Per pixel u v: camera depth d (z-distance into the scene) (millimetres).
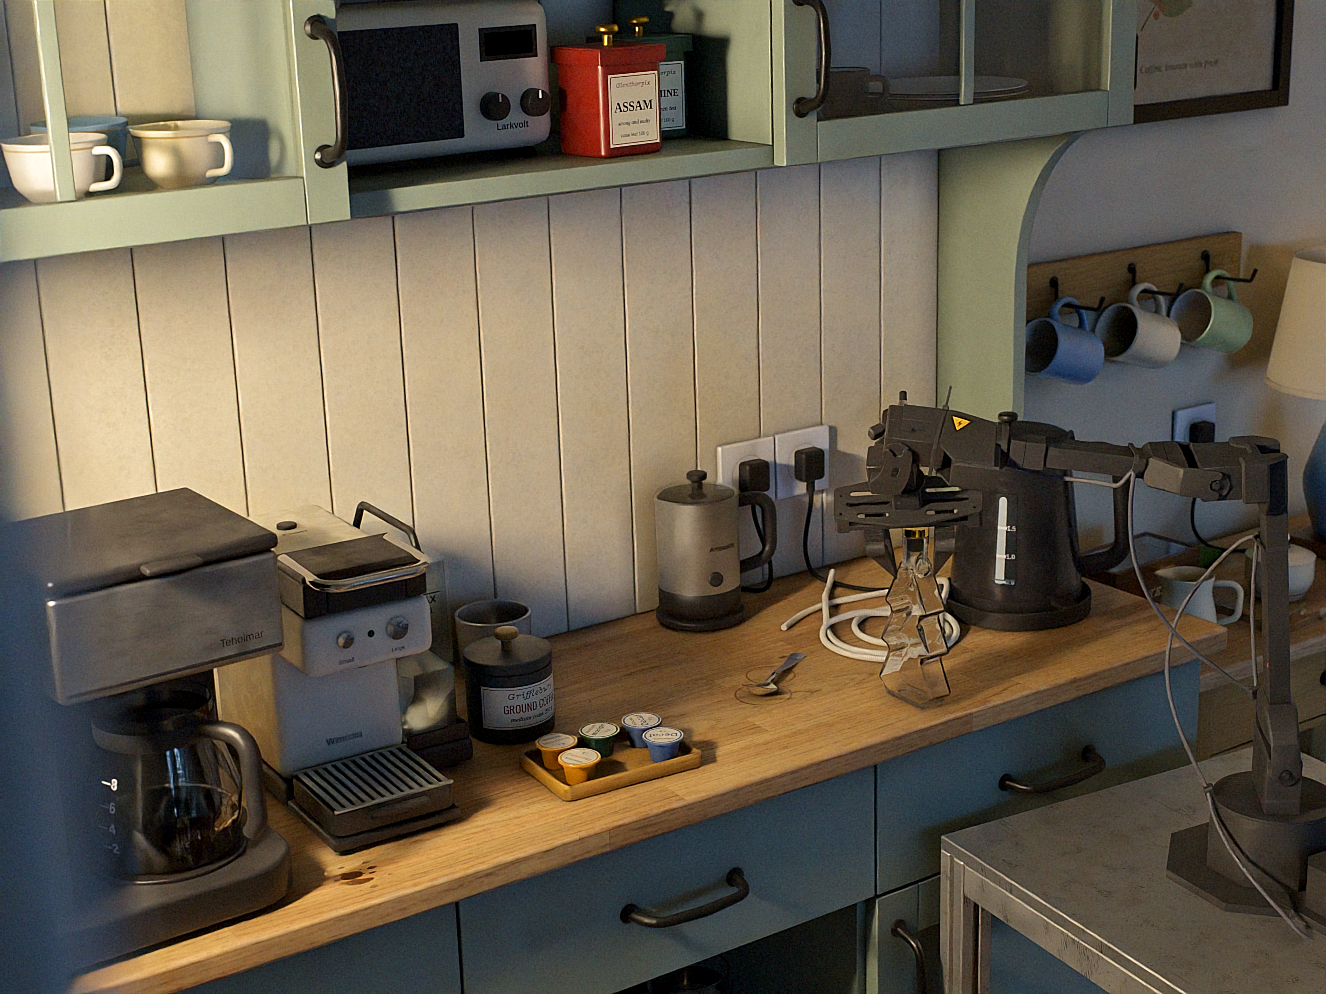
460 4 1954
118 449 2054
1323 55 2996
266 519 2035
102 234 1681
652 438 2427
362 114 1898
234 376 2108
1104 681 2272
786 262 2481
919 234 2592
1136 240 2861
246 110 1913
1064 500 2375
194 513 1752
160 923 1705
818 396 2557
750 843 2060
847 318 2556
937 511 2080
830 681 2248
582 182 1956
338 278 2149
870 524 2070
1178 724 2072
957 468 1946
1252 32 2882
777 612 2468
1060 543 2378
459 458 2282
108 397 2036
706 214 2398
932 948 2262
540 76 2010
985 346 2577
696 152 2034
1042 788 2231
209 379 2093
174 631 1657
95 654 1620
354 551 1887
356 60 1883
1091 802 2234
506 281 2265
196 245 2053
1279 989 1848
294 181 1766
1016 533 2364
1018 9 2418
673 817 1960
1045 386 2824
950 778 2204
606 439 2389
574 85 2013
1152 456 1937
